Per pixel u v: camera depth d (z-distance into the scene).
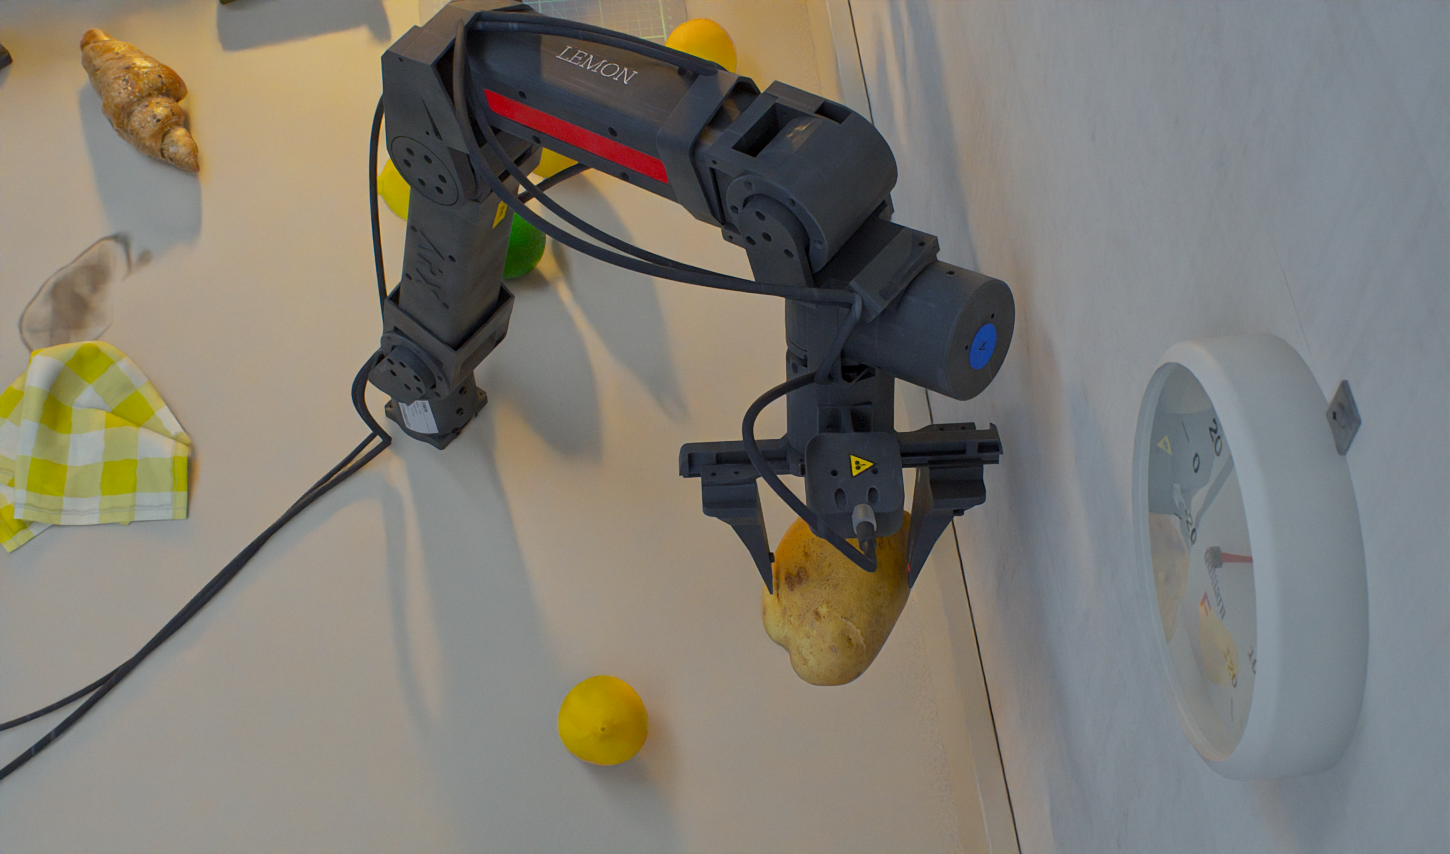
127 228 1.559
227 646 1.365
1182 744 0.836
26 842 1.290
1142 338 0.839
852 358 1.013
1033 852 1.163
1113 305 0.879
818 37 1.636
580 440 1.457
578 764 1.320
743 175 0.957
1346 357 0.619
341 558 1.402
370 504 1.426
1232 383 0.646
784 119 0.986
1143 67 0.804
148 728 1.332
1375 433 0.602
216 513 1.421
